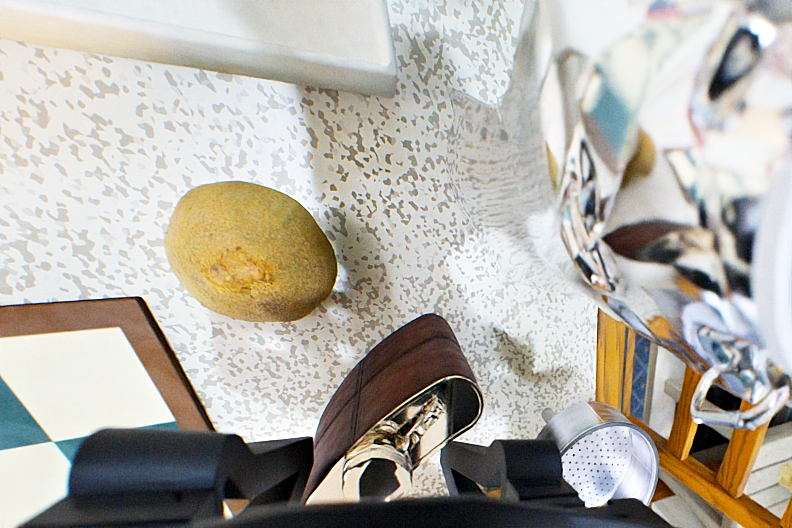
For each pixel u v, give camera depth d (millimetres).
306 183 172
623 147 71
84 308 153
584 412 204
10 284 145
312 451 144
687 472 604
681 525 1321
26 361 151
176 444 76
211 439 79
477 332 236
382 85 151
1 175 135
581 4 63
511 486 107
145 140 146
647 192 63
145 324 163
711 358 95
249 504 115
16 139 133
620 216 74
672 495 1457
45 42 124
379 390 159
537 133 93
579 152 78
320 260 171
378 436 140
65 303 150
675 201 58
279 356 194
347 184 179
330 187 176
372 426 138
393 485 136
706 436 1543
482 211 171
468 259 216
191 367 179
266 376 194
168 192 154
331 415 182
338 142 171
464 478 156
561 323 260
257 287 155
